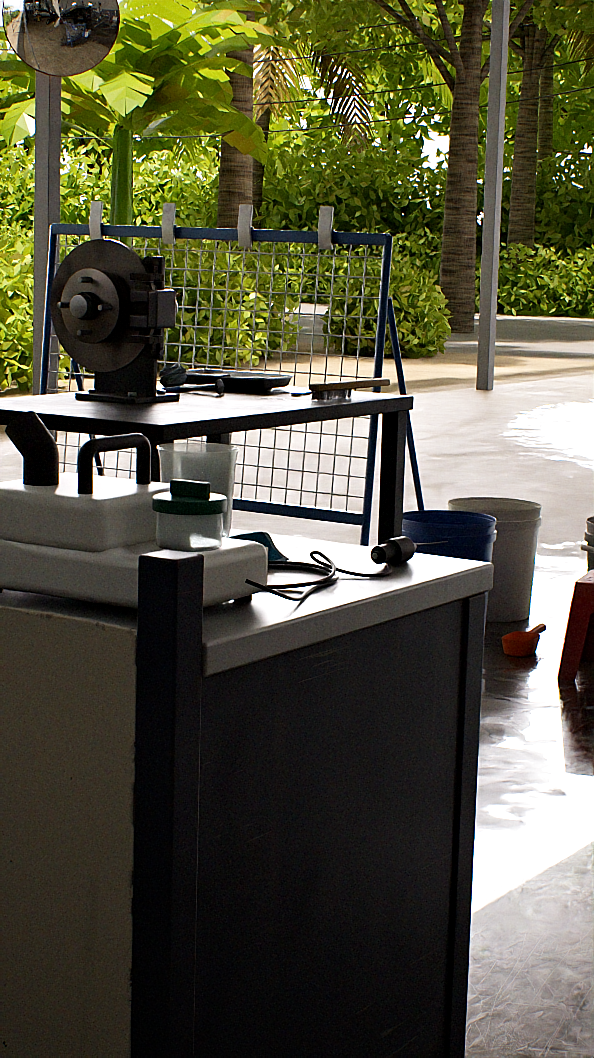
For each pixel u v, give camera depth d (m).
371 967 1.918
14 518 1.751
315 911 1.814
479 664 2.037
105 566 1.705
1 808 1.697
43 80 10.267
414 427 11.938
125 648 1.601
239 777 1.679
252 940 1.726
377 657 1.861
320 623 1.754
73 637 1.630
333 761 1.812
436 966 2.038
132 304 3.706
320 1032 1.846
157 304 3.642
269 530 7.746
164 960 1.614
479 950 3.286
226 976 1.696
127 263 3.701
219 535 1.969
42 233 10.389
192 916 1.634
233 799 1.675
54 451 1.788
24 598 1.771
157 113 15.600
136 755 1.605
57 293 3.802
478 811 4.075
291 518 8.080
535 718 4.870
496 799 4.165
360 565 1.996
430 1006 2.037
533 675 5.343
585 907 3.511
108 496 1.730
